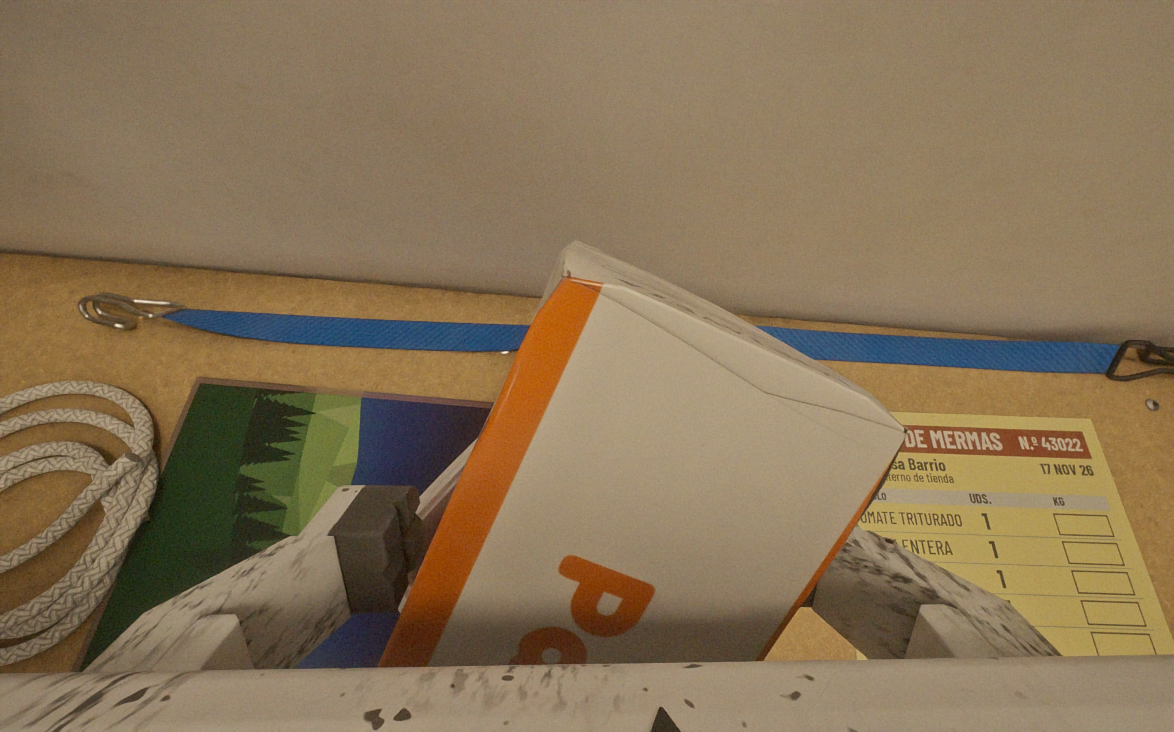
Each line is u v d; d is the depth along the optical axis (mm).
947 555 325
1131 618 312
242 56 218
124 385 359
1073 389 374
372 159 271
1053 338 395
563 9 187
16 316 379
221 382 359
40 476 333
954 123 219
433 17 194
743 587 71
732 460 65
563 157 258
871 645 79
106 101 249
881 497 339
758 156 246
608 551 69
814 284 351
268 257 381
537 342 60
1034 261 305
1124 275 311
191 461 337
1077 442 357
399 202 304
